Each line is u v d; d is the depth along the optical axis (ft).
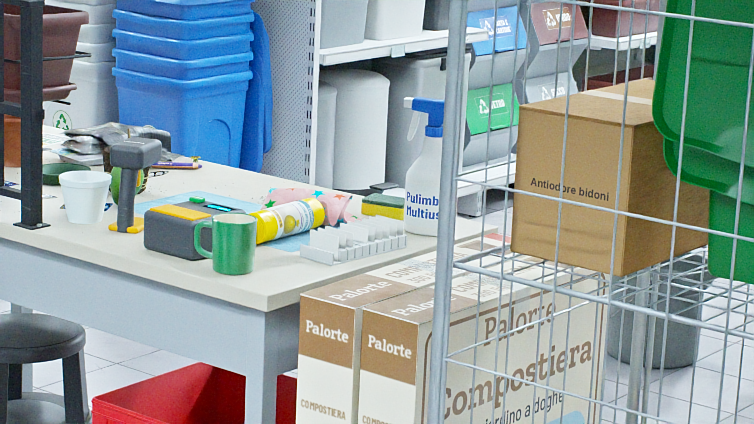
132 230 11.214
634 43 25.751
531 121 9.392
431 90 22.298
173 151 19.624
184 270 10.473
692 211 9.701
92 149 13.025
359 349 10.001
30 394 14.090
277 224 11.095
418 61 22.051
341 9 20.656
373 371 9.934
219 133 19.984
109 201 12.011
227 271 10.402
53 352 13.141
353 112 21.693
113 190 11.815
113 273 10.959
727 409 16.612
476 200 23.245
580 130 9.216
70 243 10.982
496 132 23.945
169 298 10.697
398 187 22.583
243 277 10.386
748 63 8.667
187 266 10.558
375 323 9.871
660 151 9.295
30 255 11.402
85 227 11.323
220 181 12.727
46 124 20.826
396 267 10.743
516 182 9.511
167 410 13.033
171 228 10.686
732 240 9.168
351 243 10.844
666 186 9.412
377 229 11.045
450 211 9.258
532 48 24.473
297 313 10.488
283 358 10.460
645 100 9.726
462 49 9.053
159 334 10.799
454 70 9.079
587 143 9.202
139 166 11.143
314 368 10.149
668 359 17.614
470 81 23.571
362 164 21.884
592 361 10.832
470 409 10.226
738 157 8.672
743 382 17.384
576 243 9.340
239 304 10.355
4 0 11.022
